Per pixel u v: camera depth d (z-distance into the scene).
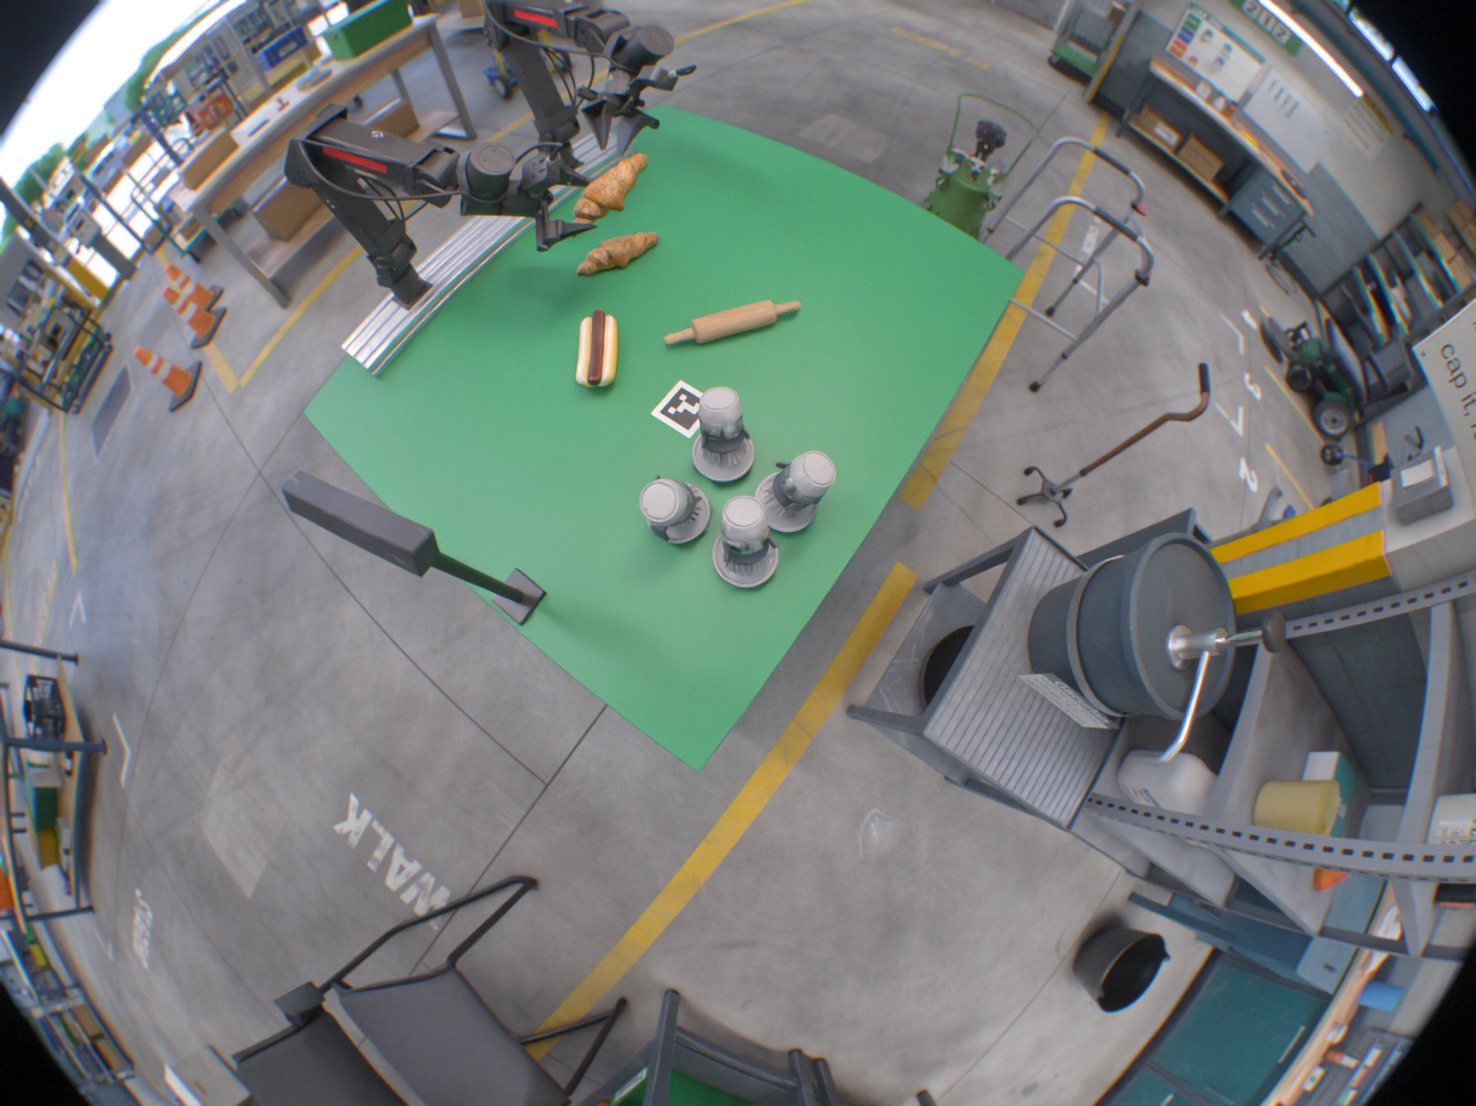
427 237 1.838
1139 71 1.886
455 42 2.567
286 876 1.206
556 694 1.412
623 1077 0.941
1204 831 0.506
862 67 2.280
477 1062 0.674
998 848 1.312
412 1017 0.689
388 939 1.106
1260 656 0.581
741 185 0.910
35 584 1.372
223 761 1.289
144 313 1.903
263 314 1.775
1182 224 2.105
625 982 1.206
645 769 1.370
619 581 0.716
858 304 0.835
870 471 0.760
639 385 0.788
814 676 1.437
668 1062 0.852
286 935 1.137
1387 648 0.337
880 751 1.388
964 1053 1.115
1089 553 1.356
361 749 1.346
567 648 0.694
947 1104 1.047
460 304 0.832
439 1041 0.683
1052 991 1.164
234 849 1.203
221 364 1.710
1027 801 0.808
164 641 1.381
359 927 1.188
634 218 0.881
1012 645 0.876
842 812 1.347
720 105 2.081
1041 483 1.588
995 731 0.840
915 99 2.187
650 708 0.678
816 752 1.387
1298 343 1.959
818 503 0.747
